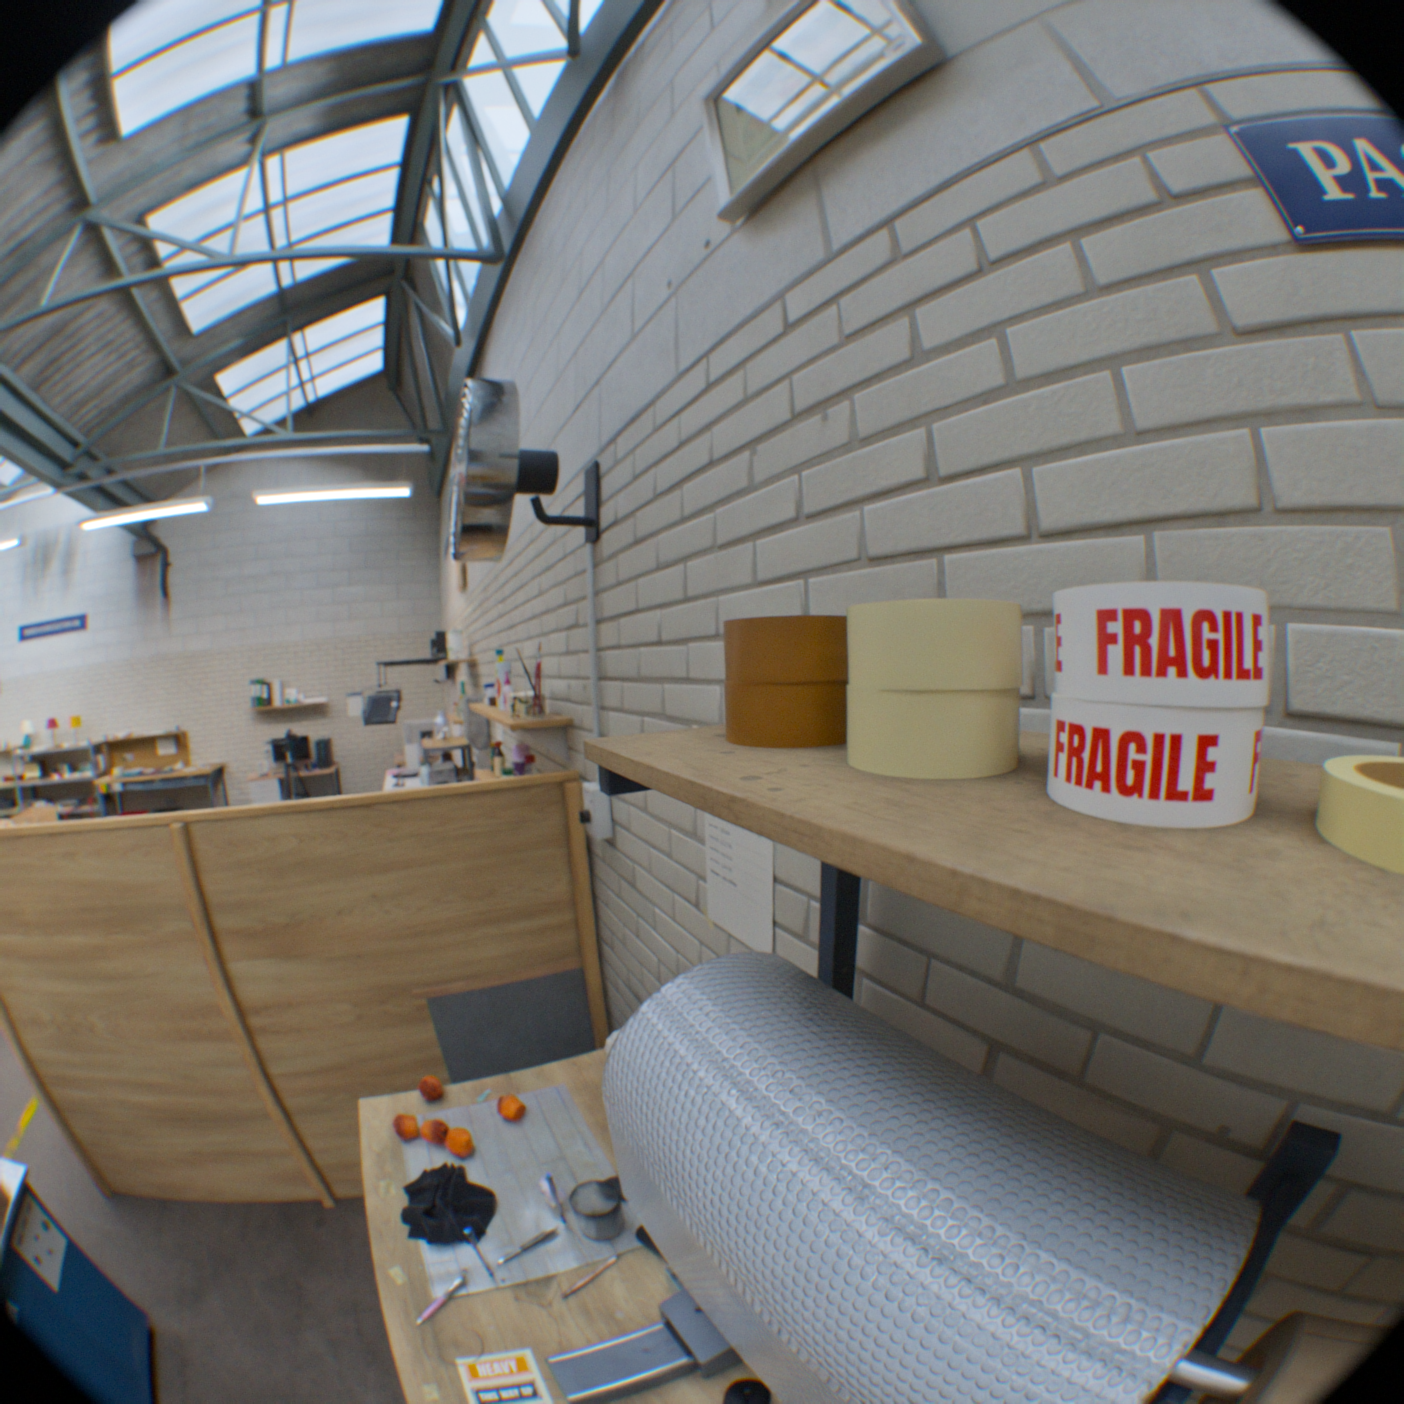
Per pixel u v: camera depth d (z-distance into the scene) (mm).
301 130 1555
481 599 3367
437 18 1139
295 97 1223
